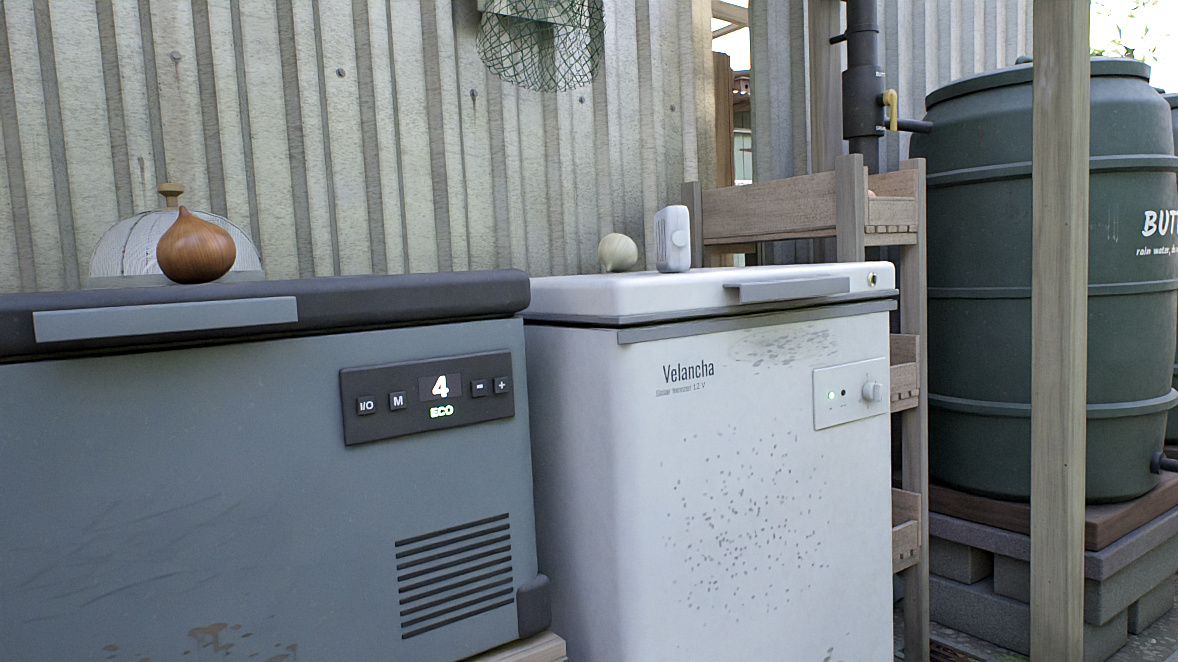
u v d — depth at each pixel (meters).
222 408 0.723
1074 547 1.244
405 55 1.383
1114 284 1.483
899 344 1.439
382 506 0.819
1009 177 1.520
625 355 0.923
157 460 0.694
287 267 1.284
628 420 0.931
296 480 0.766
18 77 1.045
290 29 1.250
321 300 0.767
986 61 2.310
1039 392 1.244
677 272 1.089
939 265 1.653
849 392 1.166
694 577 1.002
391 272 1.362
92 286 0.829
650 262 1.727
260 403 0.743
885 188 1.431
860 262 1.231
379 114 1.336
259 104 1.246
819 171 1.710
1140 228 1.483
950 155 1.617
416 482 0.840
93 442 0.665
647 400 0.941
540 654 0.927
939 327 1.667
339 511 0.793
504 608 0.913
